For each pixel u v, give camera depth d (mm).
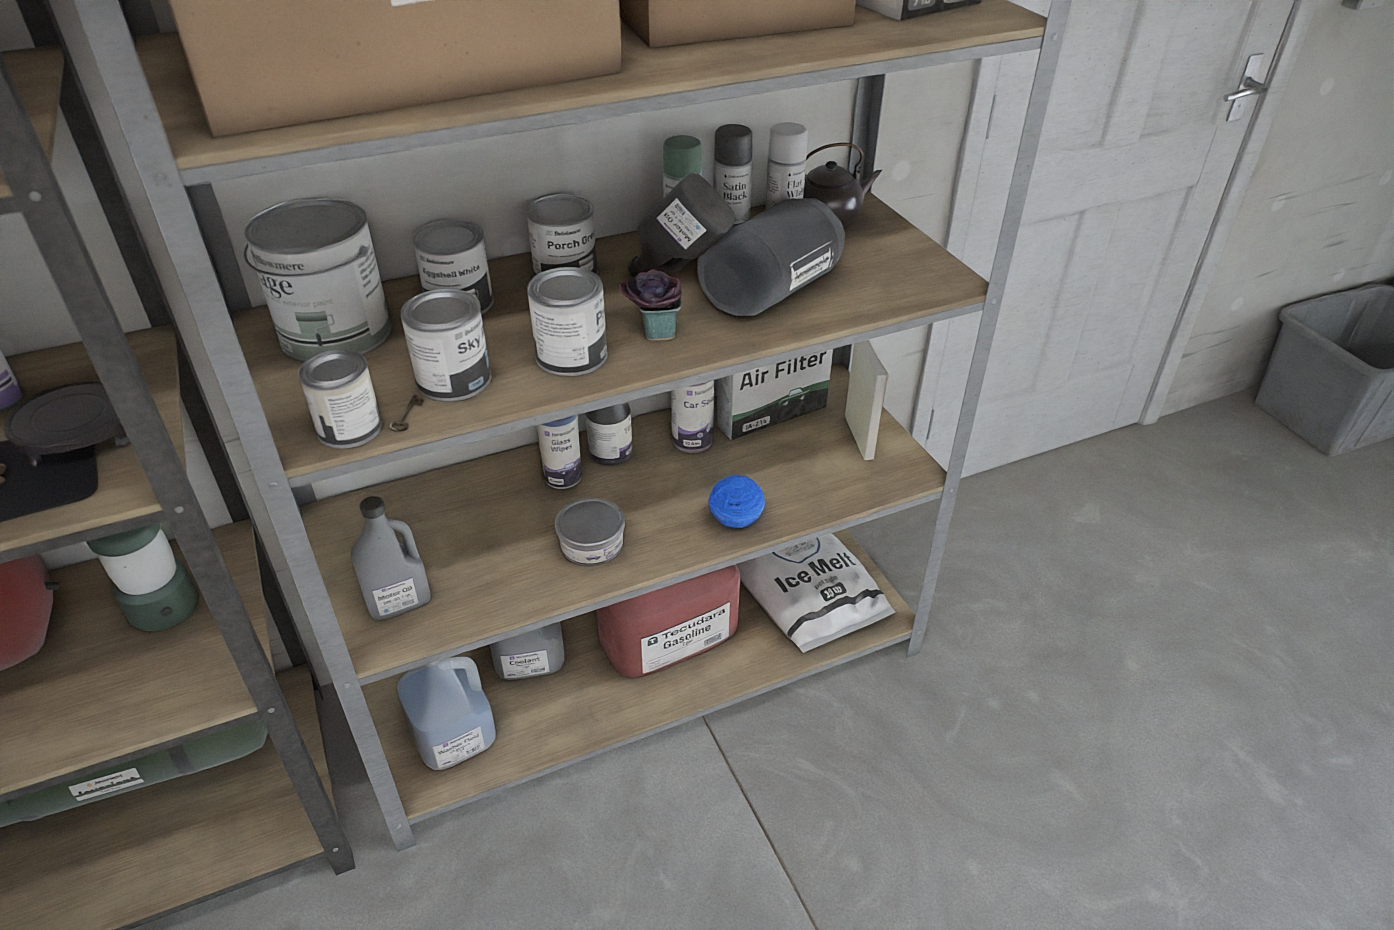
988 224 2212
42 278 1476
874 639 2198
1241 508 2678
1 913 1724
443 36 1112
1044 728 2141
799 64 1262
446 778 1929
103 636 1644
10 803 1753
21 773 1449
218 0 997
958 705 2186
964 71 1938
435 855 1914
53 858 1800
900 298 1653
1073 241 2375
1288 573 2495
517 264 1733
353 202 1599
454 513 1875
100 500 1264
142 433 1192
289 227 1441
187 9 989
